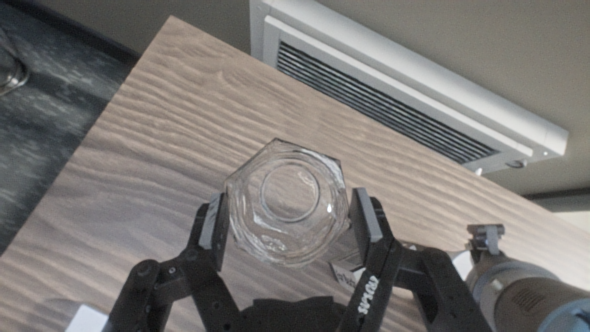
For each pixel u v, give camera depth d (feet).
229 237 1.416
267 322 0.362
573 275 1.591
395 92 1.762
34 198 3.644
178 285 0.431
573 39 1.245
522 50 1.391
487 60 1.525
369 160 1.573
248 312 0.372
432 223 1.550
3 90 3.807
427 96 1.819
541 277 0.706
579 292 0.541
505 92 1.663
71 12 3.433
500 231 1.035
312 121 1.575
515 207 1.624
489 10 1.291
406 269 0.431
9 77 3.744
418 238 1.526
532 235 1.606
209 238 0.464
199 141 1.483
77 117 3.883
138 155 1.435
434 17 1.438
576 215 4.495
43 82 3.914
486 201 1.610
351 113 1.610
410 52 1.685
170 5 2.375
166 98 1.504
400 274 0.440
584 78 1.380
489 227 1.047
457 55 1.580
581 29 1.196
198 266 0.421
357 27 1.673
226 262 1.394
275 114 1.557
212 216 0.500
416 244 1.519
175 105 1.502
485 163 2.030
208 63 1.565
